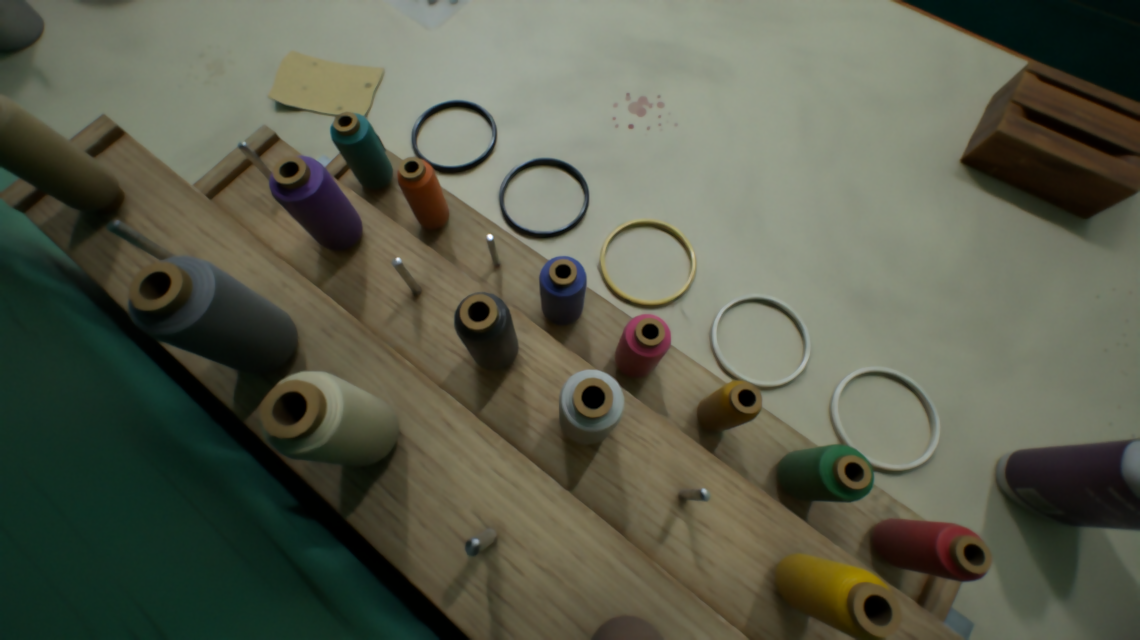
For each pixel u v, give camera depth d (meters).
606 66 0.401
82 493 0.109
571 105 0.389
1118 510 0.232
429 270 0.266
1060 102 0.336
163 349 0.235
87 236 0.212
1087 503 0.242
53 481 0.106
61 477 0.109
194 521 0.130
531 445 0.234
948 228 0.344
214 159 0.380
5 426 0.110
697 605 0.159
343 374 0.188
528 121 0.385
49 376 0.142
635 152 0.372
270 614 0.119
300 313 0.197
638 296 0.333
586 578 0.162
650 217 0.353
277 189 0.220
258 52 0.417
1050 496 0.257
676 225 0.350
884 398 0.305
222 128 0.390
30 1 0.445
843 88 0.387
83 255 0.208
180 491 0.138
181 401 0.195
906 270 0.334
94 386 0.156
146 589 0.098
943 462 0.292
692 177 0.363
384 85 0.401
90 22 0.434
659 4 0.423
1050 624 0.263
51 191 0.193
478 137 0.381
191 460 0.159
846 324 0.322
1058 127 0.335
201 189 0.283
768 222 0.349
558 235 0.350
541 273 0.268
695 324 0.325
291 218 0.279
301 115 0.393
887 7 0.414
